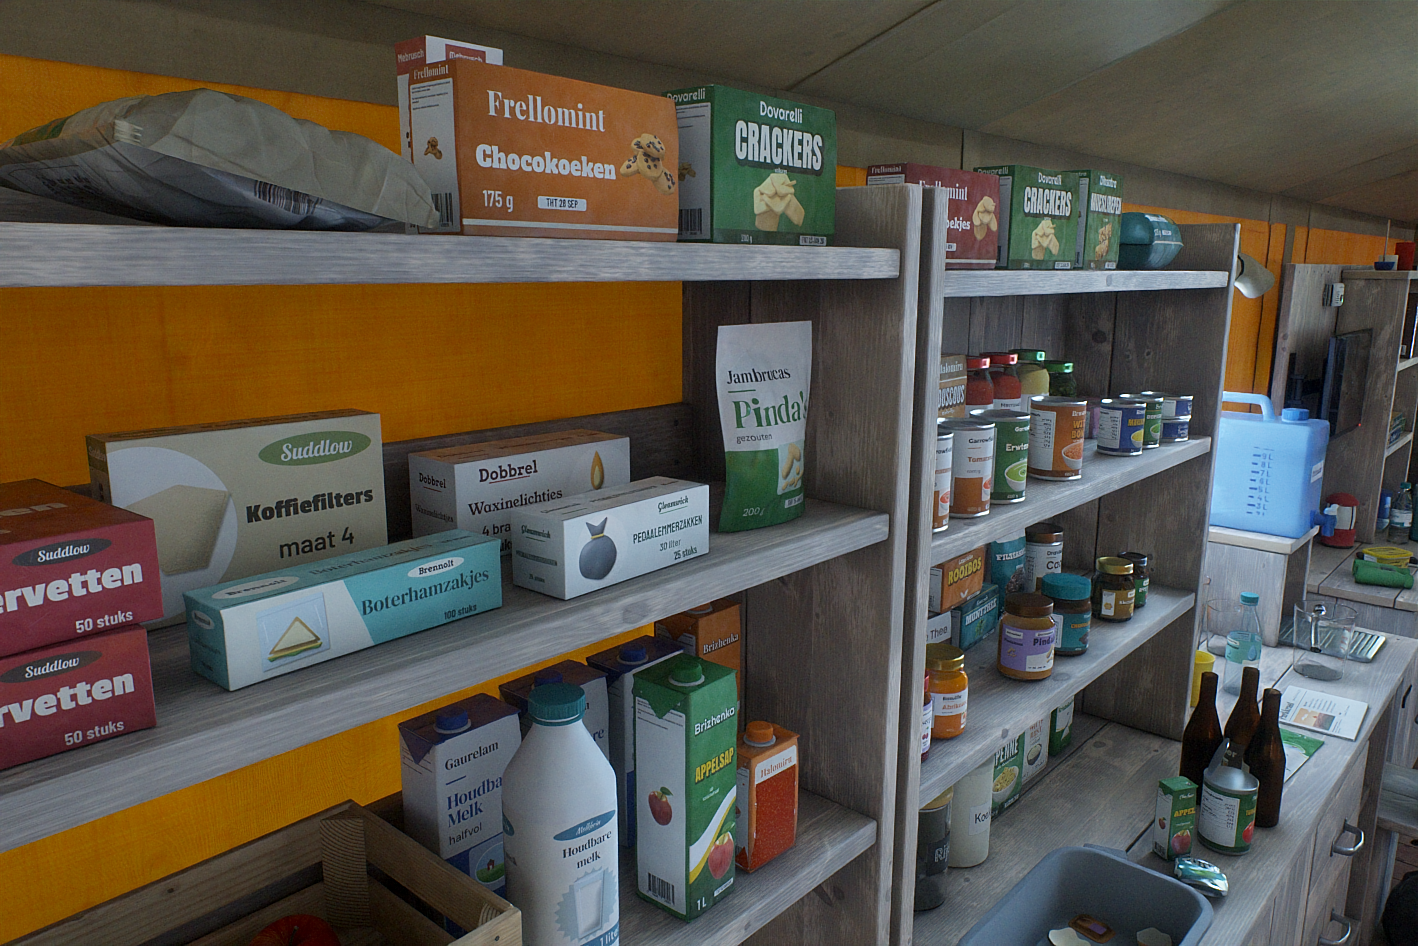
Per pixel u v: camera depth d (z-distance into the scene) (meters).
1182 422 1.727
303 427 0.732
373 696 0.603
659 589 0.778
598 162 0.732
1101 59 1.504
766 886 0.966
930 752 1.235
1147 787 1.749
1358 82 1.917
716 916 0.921
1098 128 1.871
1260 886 1.469
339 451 0.754
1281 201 3.174
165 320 0.808
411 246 0.581
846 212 1.001
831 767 1.118
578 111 0.711
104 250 0.466
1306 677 2.224
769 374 0.939
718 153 0.816
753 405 0.923
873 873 1.099
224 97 0.504
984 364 1.493
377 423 0.774
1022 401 1.628
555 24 1.008
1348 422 3.310
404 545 0.702
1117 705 1.987
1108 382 1.910
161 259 0.484
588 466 0.909
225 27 0.810
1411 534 3.567
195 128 0.493
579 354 1.132
